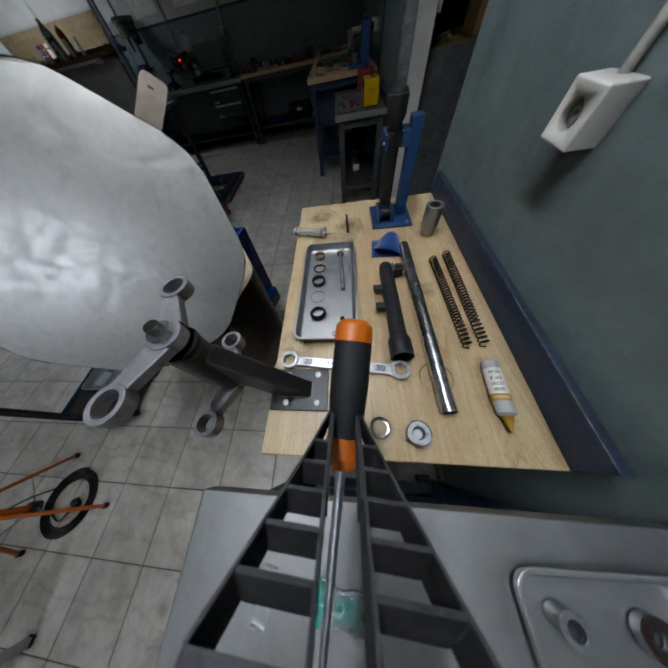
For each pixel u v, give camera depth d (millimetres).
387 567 80
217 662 51
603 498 333
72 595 938
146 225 454
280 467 1092
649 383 278
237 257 547
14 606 946
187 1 3160
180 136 4562
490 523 263
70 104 354
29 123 347
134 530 1035
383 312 577
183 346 277
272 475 1077
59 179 383
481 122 592
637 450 292
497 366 427
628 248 294
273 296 1319
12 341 453
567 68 365
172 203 455
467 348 488
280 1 3128
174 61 3393
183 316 293
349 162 2504
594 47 326
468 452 383
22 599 955
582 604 221
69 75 2192
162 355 256
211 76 3704
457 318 513
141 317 524
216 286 558
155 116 436
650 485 280
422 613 61
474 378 451
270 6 3167
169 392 1421
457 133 716
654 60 264
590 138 319
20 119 342
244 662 51
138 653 820
